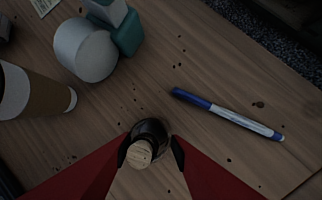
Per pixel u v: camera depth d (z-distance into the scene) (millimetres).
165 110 165
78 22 118
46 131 198
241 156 144
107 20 124
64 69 200
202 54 161
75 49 111
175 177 156
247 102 147
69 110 185
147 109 169
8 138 211
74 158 185
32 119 204
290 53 931
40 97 128
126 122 174
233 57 154
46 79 142
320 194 129
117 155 64
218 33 159
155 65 172
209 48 160
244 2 1001
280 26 935
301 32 837
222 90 153
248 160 143
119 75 181
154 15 177
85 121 186
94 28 118
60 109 162
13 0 233
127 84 178
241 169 143
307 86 137
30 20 221
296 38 915
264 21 984
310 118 135
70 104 176
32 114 130
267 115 142
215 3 1062
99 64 146
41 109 135
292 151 136
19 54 220
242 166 143
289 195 134
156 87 169
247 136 145
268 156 139
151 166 163
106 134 178
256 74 148
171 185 156
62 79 199
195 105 158
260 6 938
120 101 178
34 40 216
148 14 179
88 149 182
